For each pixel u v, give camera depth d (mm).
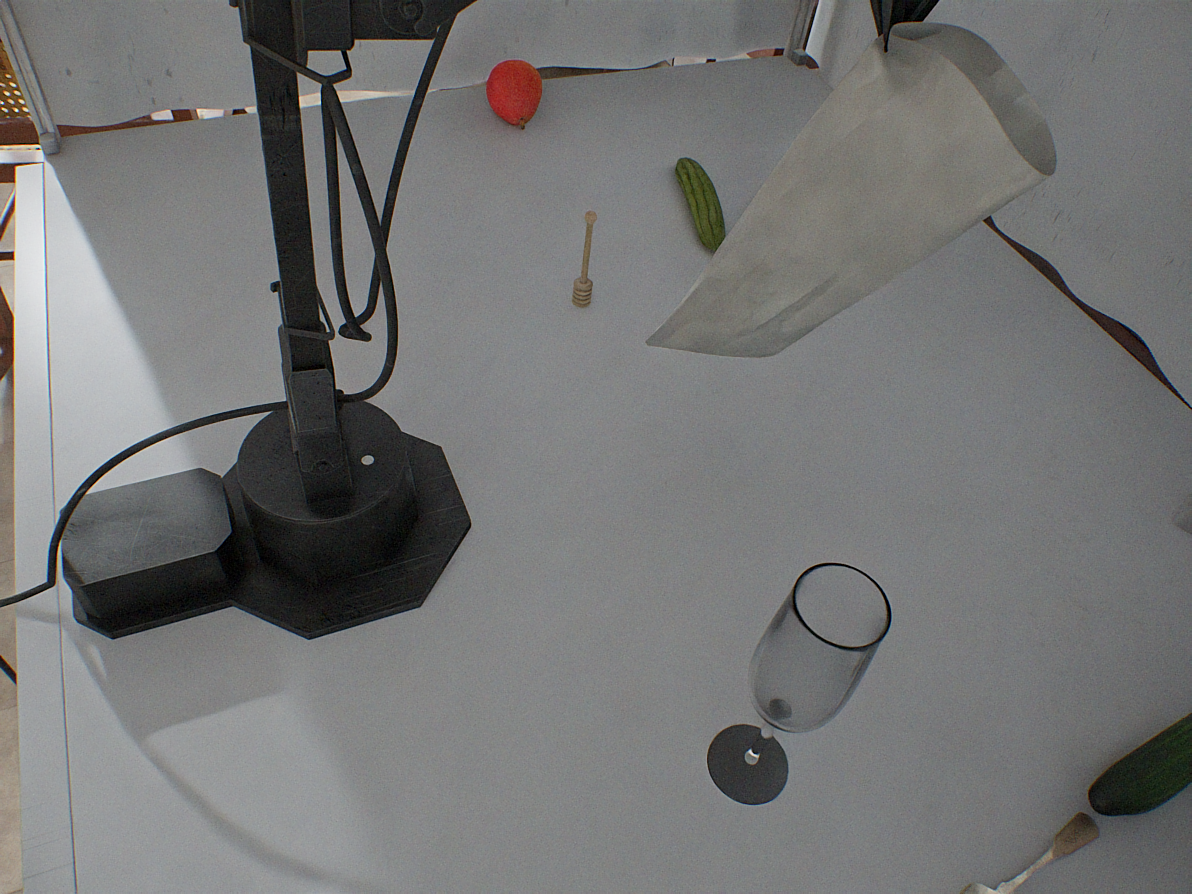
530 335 884
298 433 562
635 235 1013
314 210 987
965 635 701
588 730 620
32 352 808
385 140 1096
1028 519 788
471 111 1163
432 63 462
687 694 645
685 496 767
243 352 830
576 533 730
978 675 678
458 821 570
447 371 840
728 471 791
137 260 903
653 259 987
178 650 628
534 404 822
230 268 908
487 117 1156
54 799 555
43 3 946
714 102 1245
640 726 625
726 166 1133
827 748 628
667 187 1087
